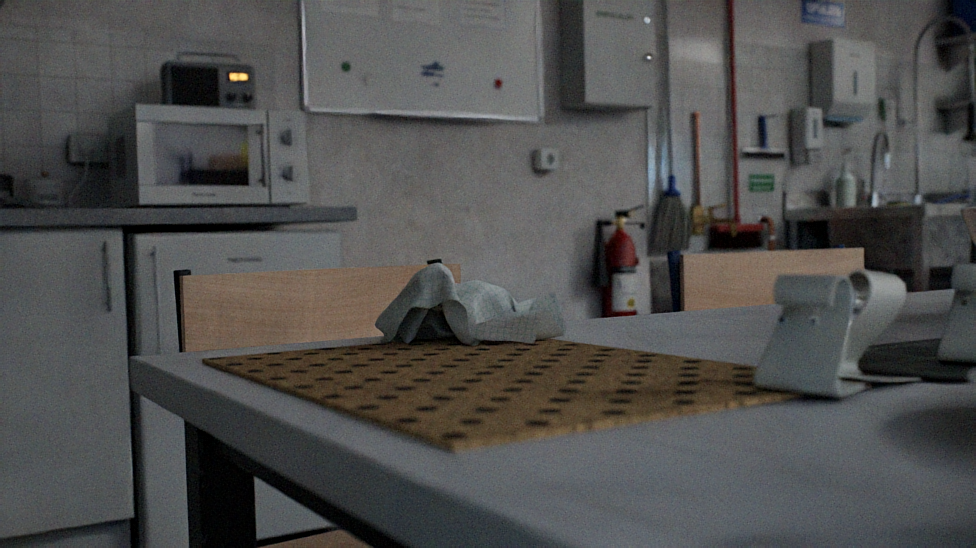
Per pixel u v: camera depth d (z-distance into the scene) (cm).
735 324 86.0
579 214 382.8
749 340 73.5
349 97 330.5
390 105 338.4
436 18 346.7
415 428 41.4
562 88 375.6
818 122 437.2
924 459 35.0
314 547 118.0
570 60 370.5
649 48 379.4
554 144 375.8
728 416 44.0
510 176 365.9
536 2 368.5
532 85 368.5
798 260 164.9
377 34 335.2
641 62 377.5
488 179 361.0
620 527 27.9
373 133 336.7
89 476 236.7
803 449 37.1
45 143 282.6
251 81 284.4
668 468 34.7
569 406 45.7
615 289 378.7
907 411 44.1
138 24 295.9
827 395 46.7
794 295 48.1
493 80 359.6
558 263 378.2
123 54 293.0
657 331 81.7
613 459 36.2
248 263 254.4
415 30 342.7
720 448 37.6
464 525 31.1
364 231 335.9
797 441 38.5
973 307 57.1
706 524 28.0
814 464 34.7
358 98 332.2
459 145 354.3
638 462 35.7
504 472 34.7
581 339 77.1
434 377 56.2
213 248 249.6
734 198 419.9
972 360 55.4
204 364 67.3
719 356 64.7
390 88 338.2
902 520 27.9
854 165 464.7
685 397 47.4
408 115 336.3
